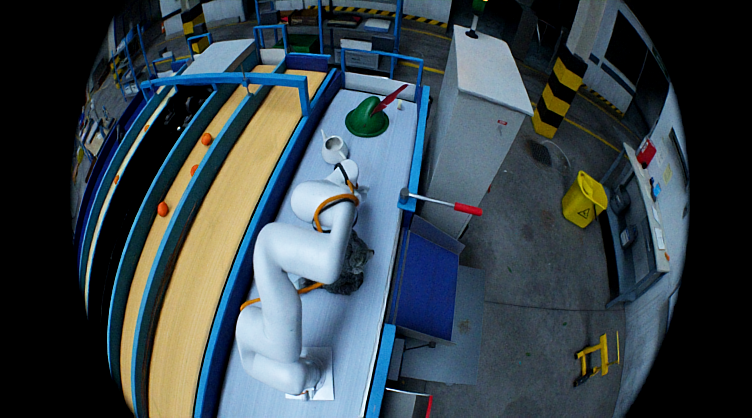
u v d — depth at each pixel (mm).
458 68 806
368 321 862
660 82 3036
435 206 1241
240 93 1305
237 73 1093
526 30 3682
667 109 1028
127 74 2775
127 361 461
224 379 678
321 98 1336
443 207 1232
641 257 1617
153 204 834
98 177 1057
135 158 842
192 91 1341
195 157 1042
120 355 451
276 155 1067
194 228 853
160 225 836
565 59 2173
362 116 1287
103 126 1698
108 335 404
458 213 1240
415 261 1023
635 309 1491
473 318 1370
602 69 3383
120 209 839
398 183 1179
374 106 1276
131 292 645
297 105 1247
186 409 482
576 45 1921
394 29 2670
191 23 2593
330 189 532
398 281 954
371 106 1273
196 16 2617
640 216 1757
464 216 1247
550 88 2592
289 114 1209
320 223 534
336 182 794
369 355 800
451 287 1049
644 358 919
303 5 4300
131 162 809
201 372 584
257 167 1028
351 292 913
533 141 2896
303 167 1194
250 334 445
